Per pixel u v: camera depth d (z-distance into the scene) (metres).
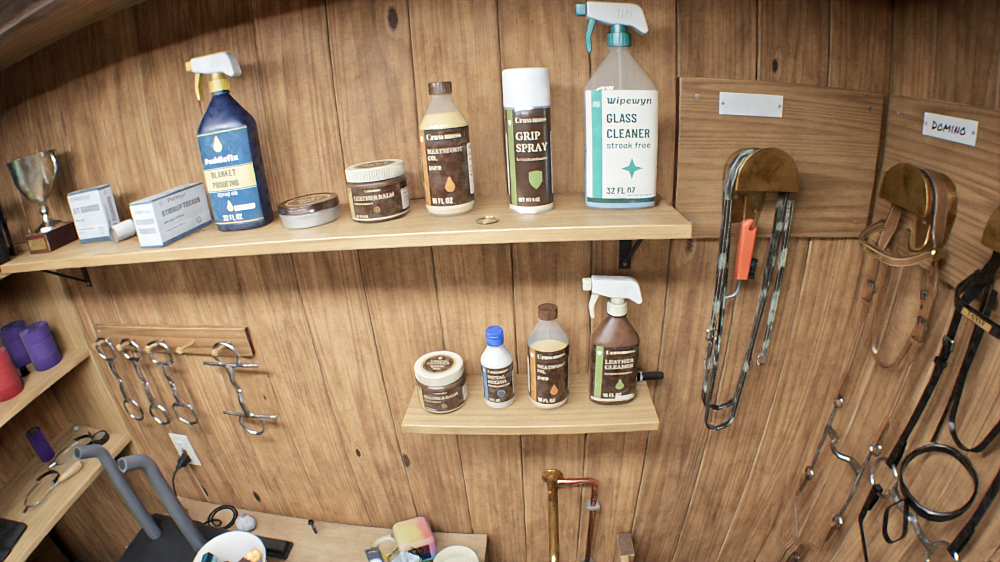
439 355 0.836
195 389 1.006
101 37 0.669
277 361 0.944
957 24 0.440
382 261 0.832
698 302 0.825
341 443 1.029
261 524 1.127
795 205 0.713
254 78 0.705
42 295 0.915
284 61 0.692
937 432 0.526
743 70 0.654
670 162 0.726
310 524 1.086
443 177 0.625
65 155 0.774
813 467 0.839
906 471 0.606
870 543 0.669
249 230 0.681
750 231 0.700
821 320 0.821
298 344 0.921
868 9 0.580
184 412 1.045
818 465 0.900
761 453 0.970
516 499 1.065
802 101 0.642
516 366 0.906
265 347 0.932
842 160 0.673
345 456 1.046
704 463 0.989
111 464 0.850
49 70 0.693
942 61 0.491
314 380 0.957
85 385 1.030
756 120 0.664
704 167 0.703
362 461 1.048
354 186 0.633
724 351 0.864
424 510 1.108
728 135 0.678
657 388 0.908
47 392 1.043
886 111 0.647
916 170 0.500
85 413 1.083
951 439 0.510
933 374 0.510
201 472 1.143
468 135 0.629
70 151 0.772
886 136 0.640
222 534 0.902
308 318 0.893
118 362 1.001
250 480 1.129
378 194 0.634
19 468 0.890
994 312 0.428
